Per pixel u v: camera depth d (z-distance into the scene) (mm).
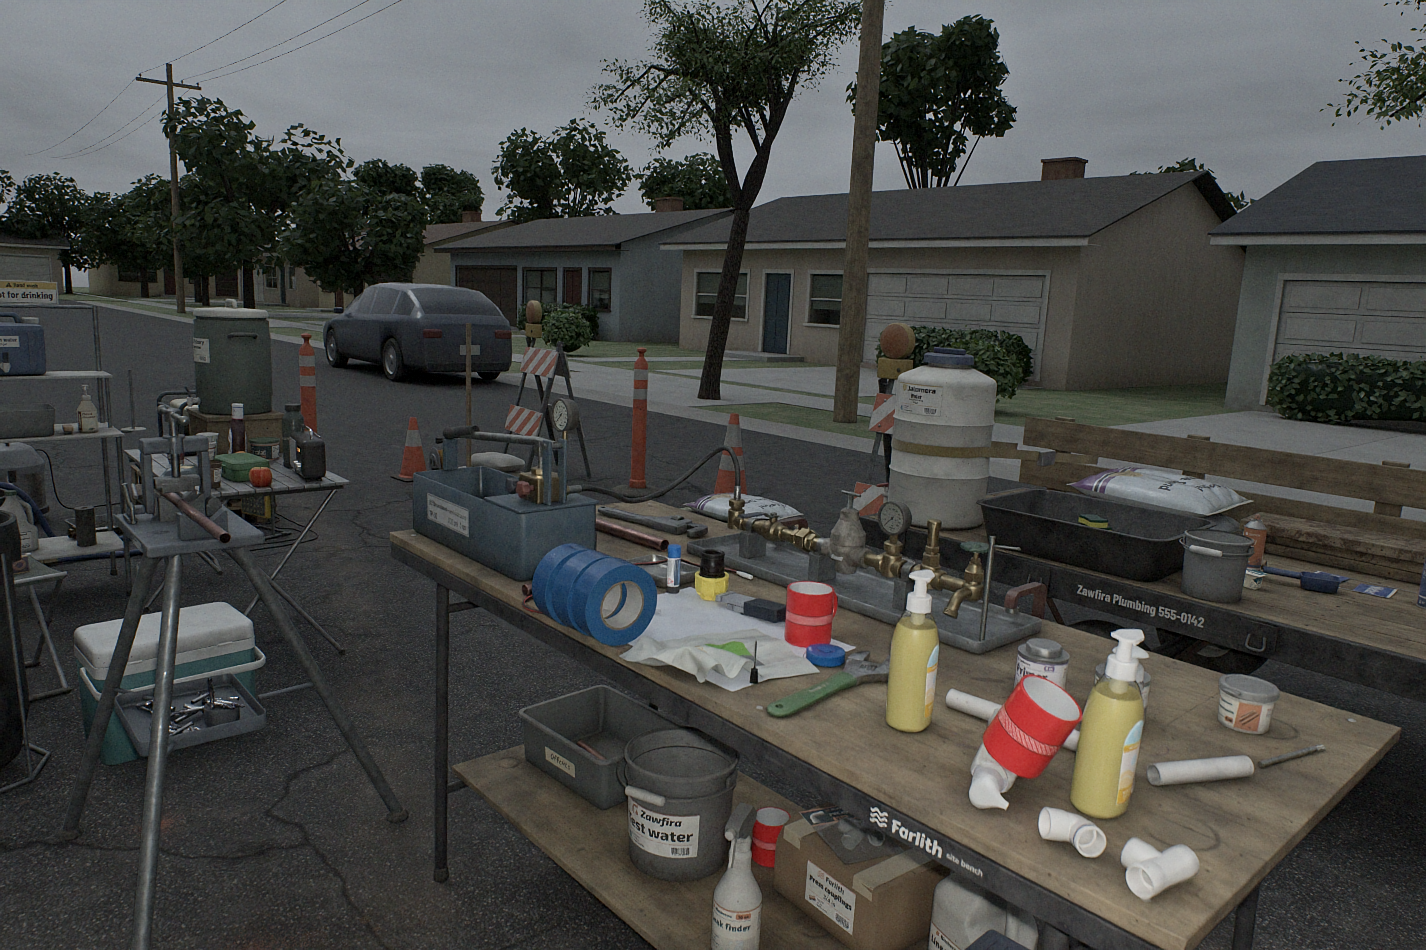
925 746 1258
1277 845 1053
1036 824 1077
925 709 1292
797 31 12252
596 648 1597
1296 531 3344
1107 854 1022
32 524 4145
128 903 2168
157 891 2216
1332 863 2562
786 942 1747
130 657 2755
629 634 1578
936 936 1672
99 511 5720
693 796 1875
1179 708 1418
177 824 2494
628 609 1605
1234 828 1085
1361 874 2515
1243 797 1158
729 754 2025
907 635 1276
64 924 2084
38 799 2574
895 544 1828
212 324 3846
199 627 2927
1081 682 1503
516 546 1875
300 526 5600
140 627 2901
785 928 1787
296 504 6145
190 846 2401
